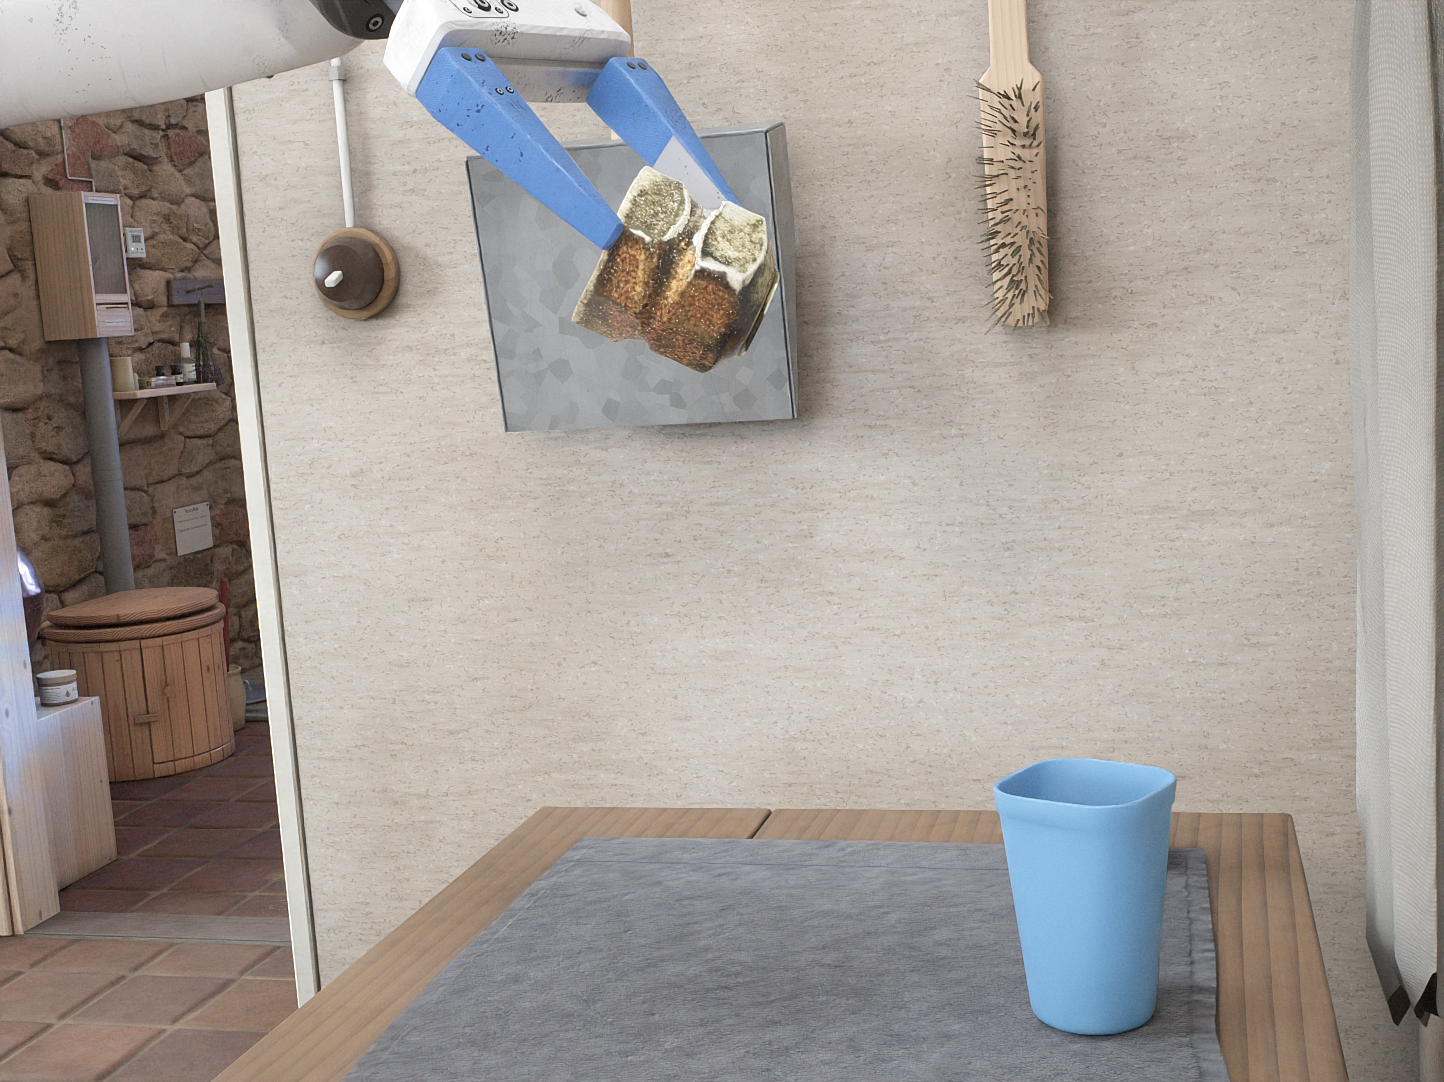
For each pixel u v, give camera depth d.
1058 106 1.239
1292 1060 0.679
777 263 1.218
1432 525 0.750
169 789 4.414
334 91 1.361
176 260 5.604
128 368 5.123
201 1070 2.692
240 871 3.690
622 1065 0.704
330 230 1.391
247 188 1.404
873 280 1.289
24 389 4.832
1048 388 1.269
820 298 1.301
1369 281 0.792
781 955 0.812
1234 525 1.251
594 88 0.755
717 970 0.799
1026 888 0.699
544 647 1.398
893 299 1.288
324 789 1.466
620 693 1.387
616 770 1.398
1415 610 0.759
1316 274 1.213
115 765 4.514
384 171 1.373
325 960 1.490
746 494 1.337
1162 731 1.286
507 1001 0.778
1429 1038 1.215
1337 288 1.211
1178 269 1.235
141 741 4.514
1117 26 1.221
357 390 1.405
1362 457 0.842
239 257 1.411
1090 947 0.687
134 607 4.549
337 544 1.429
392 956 0.856
